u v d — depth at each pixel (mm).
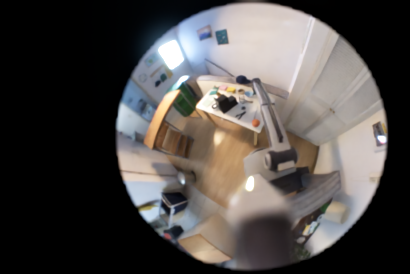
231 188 1349
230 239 619
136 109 1965
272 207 72
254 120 867
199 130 1749
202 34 796
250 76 2028
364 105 292
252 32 778
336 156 854
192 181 1257
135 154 476
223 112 954
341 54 168
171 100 861
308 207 195
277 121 500
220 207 1196
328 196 197
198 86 1460
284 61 1236
